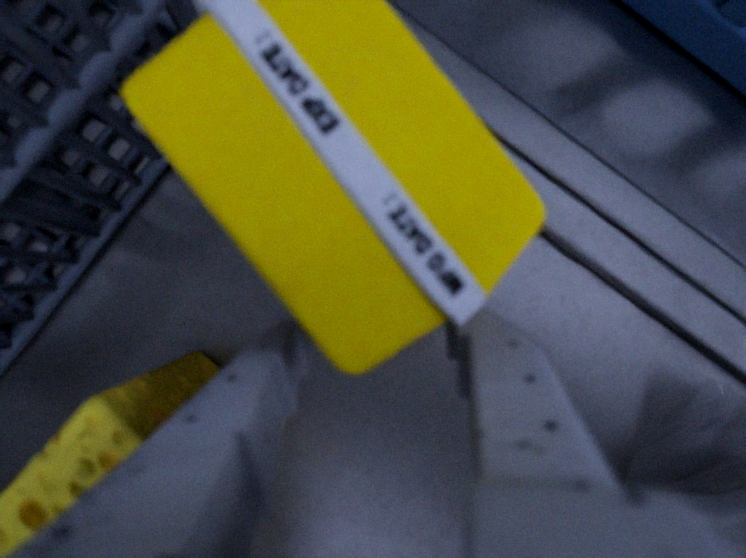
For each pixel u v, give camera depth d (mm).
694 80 192
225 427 66
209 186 69
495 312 178
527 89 185
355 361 70
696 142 190
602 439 179
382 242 71
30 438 161
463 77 177
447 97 73
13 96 96
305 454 169
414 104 72
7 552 85
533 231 74
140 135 145
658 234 180
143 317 167
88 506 55
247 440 66
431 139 72
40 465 87
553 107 186
